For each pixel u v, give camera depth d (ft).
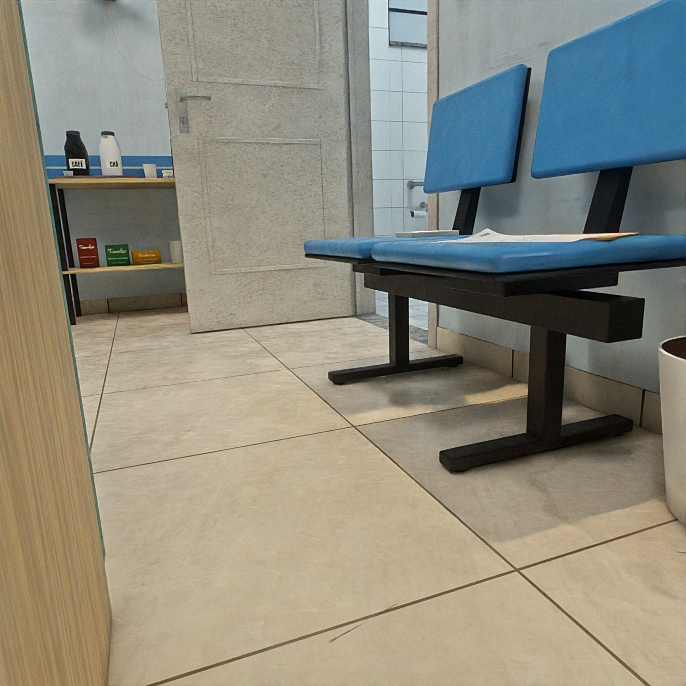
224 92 7.799
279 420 4.410
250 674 1.902
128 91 10.344
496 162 4.652
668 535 2.622
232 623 2.152
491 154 4.720
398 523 2.822
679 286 3.581
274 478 3.388
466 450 3.410
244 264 8.390
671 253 2.993
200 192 7.930
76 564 1.569
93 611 1.771
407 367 5.561
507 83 4.538
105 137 9.733
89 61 10.020
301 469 3.499
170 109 7.562
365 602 2.241
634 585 2.278
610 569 2.387
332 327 8.387
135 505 3.121
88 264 10.086
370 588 2.326
